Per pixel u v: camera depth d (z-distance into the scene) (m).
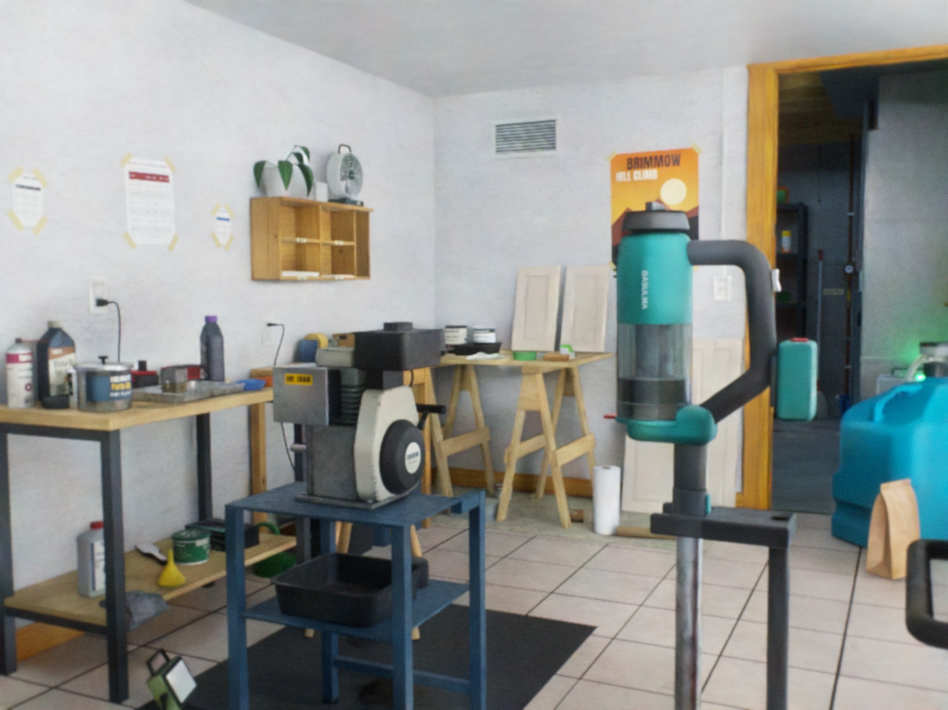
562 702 2.394
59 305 2.791
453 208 4.918
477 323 4.902
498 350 4.539
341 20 3.475
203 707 2.343
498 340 4.857
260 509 1.990
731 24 3.564
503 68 4.264
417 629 2.809
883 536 3.411
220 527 3.098
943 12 3.425
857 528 3.787
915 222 5.120
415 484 2.019
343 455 2.004
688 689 1.130
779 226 7.553
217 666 2.628
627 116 4.490
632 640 2.807
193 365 3.114
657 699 2.408
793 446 6.111
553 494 4.764
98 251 2.920
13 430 2.509
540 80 4.520
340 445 2.005
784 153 7.500
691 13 3.415
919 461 3.559
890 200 5.170
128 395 2.473
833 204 7.369
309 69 3.915
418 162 4.796
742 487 4.373
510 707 2.360
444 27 3.579
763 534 1.056
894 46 3.914
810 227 7.453
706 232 4.366
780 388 1.048
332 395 1.950
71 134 2.816
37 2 2.697
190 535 2.891
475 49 3.916
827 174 7.374
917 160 5.100
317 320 4.010
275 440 3.763
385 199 4.504
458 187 4.897
